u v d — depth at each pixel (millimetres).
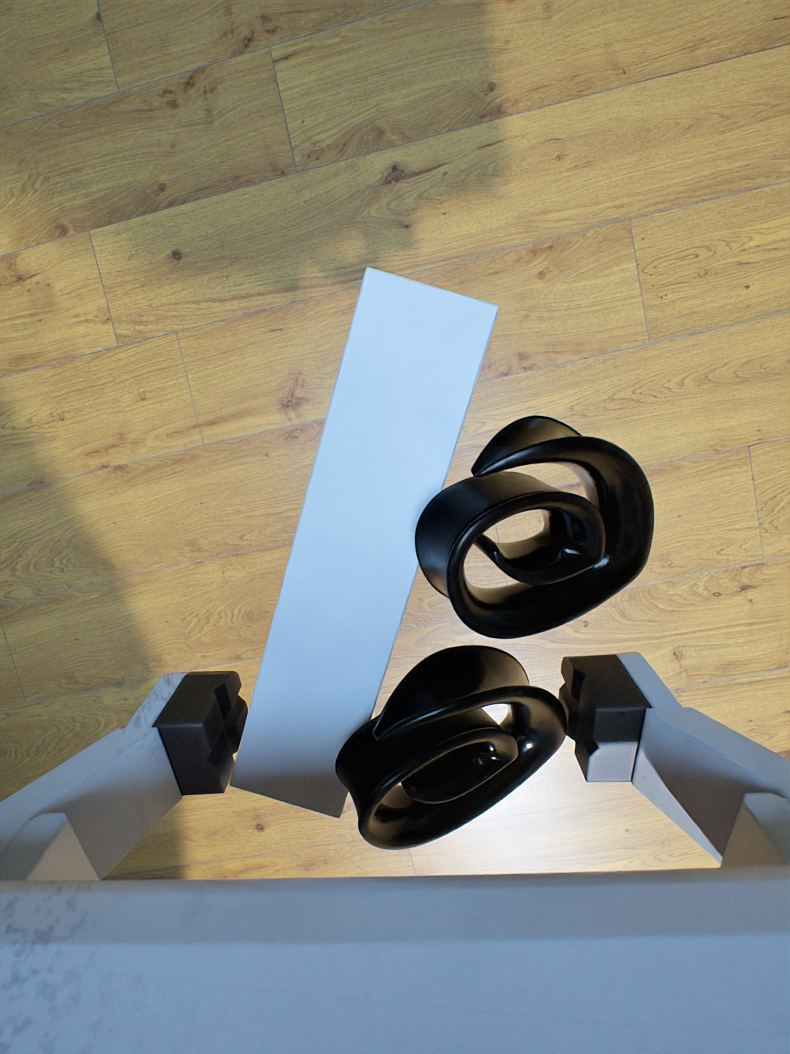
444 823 86
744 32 237
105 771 73
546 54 243
